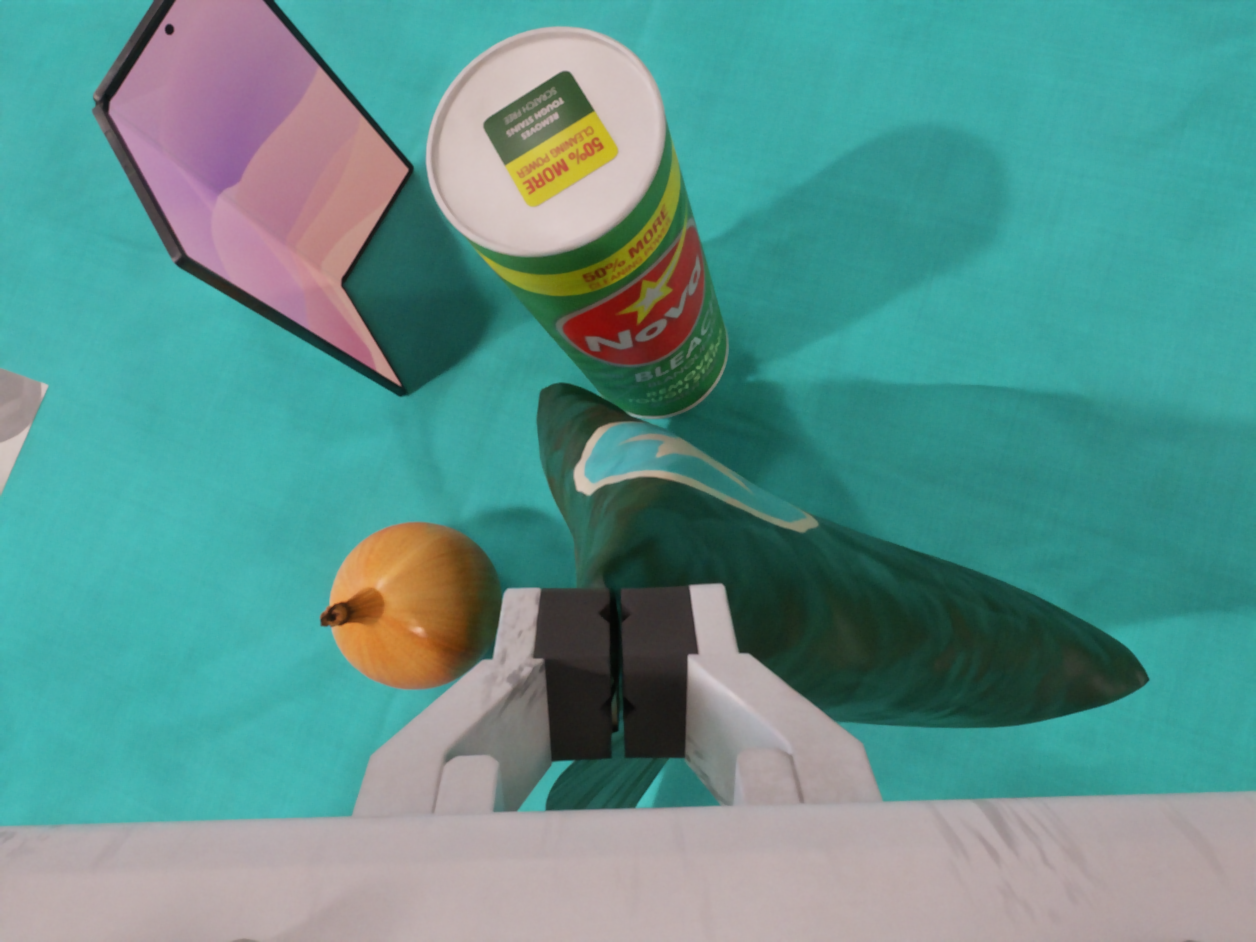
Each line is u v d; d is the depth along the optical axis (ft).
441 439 1.375
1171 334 1.190
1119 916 0.221
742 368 1.300
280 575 1.387
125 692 1.404
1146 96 1.255
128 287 1.546
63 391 1.533
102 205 1.591
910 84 1.329
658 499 0.515
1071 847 0.239
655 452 0.628
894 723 0.710
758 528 0.561
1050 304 1.229
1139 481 1.165
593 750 0.382
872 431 1.246
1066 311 1.223
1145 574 1.143
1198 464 1.155
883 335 1.268
